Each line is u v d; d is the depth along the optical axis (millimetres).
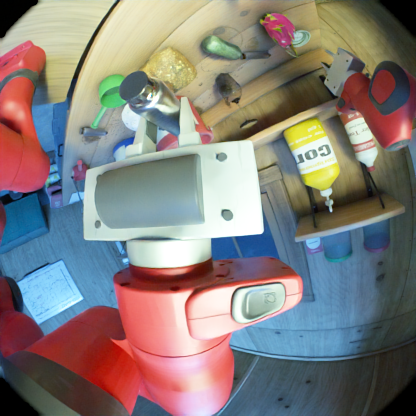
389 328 396
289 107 554
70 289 1855
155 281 86
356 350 567
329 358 712
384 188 408
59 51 162
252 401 654
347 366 534
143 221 87
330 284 660
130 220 87
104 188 83
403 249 372
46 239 1785
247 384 868
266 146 674
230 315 76
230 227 90
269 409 508
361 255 532
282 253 787
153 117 104
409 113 85
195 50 324
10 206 1039
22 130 148
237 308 76
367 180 450
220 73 474
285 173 665
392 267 420
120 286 80
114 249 2437
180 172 78
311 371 717
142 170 83
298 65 436
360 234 522
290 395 574
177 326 72
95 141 554
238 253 959
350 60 157
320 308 722
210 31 259
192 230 92
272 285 77
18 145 130
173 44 275
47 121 902
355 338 578
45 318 1287
